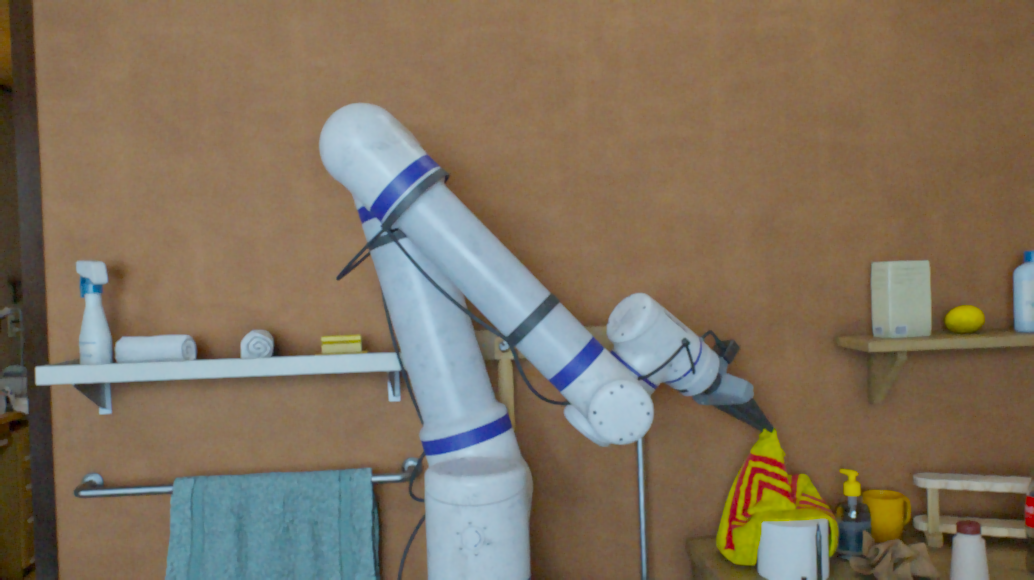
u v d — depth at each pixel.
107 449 1.783
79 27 1.762
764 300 1.868
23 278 1.776
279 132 1.793
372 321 1.814
